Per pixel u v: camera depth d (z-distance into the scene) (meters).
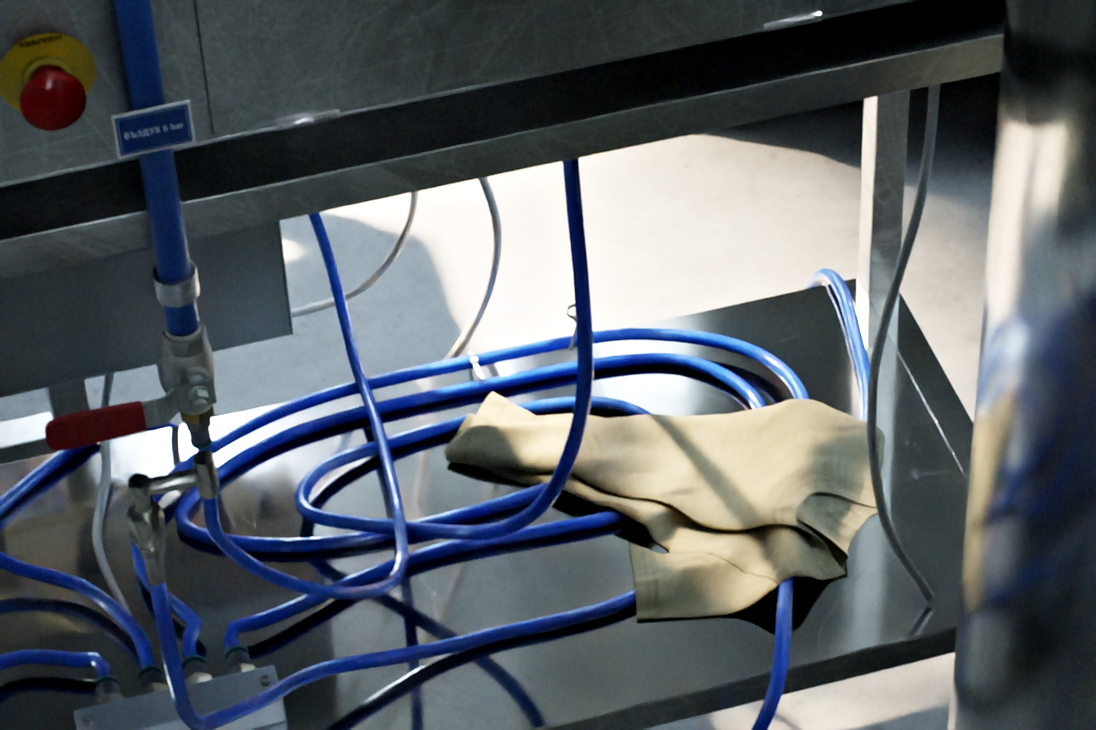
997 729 1.362
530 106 1.975
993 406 1.321
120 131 1.804
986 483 1.354
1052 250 1.157
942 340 3.125
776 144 3.372
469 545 2.481
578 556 2.479
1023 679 1.295
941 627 2.405
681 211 3.294
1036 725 1.282
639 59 2.007
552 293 3.203
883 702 2.770
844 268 3.214
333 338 3.166
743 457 2.535
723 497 2.507
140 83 1.789
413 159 1.947
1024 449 1.245
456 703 2.368
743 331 2.671
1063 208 1.132
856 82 2.007
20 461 2.587
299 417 2.613
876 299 2.695
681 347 2.659
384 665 2.372
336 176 1.939
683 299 3.188
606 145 1.984
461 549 2.480
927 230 3.254
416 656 2.383
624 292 3.200
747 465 2.529
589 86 1.988
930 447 2.555
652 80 1.990
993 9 2.033
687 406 2.604
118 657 2.417
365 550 2.494
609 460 2.526
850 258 3.225
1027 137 1.188
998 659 1.345
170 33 1.832
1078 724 1.219
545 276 3.224
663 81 1.989
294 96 1.884
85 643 2.430
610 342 2.667
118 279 2.386
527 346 2.636
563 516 2.513
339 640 2.422
